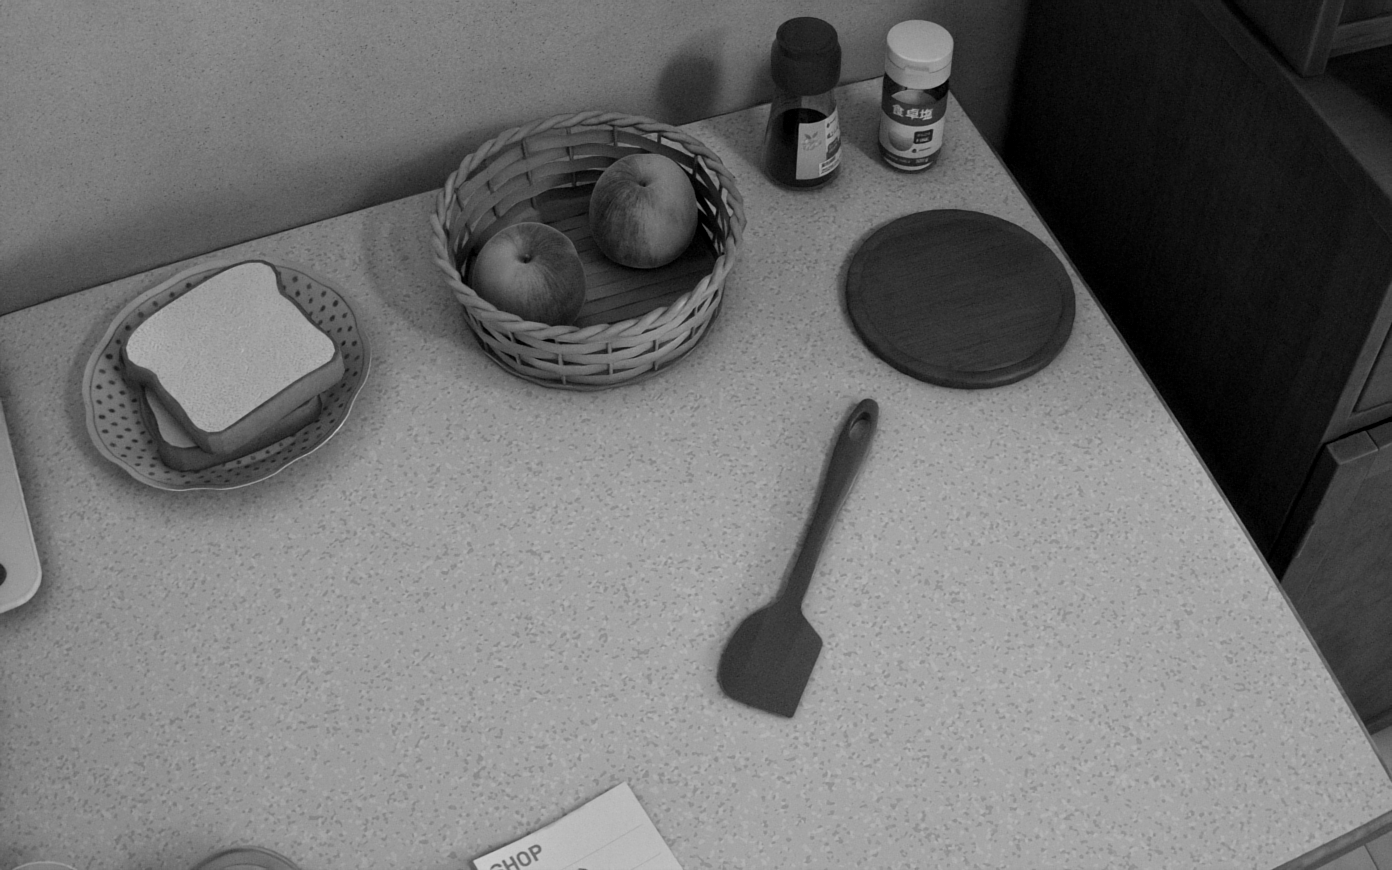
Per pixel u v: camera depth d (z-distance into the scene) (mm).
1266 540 1178
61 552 1010
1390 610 1355
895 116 1163
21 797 902
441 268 1053
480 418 1071
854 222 1176
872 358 1097
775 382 1086
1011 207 1184
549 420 1069
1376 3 939
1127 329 1311
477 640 969
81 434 1069
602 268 1146
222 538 1016
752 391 1082
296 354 1046
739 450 1052
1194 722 924
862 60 1317
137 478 1011
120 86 1080
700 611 979
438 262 1056
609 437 1060
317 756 922
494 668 957
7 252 1151
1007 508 1021
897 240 1151
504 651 964
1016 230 1156
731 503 1027
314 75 1137
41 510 1030
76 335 1124
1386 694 1553
